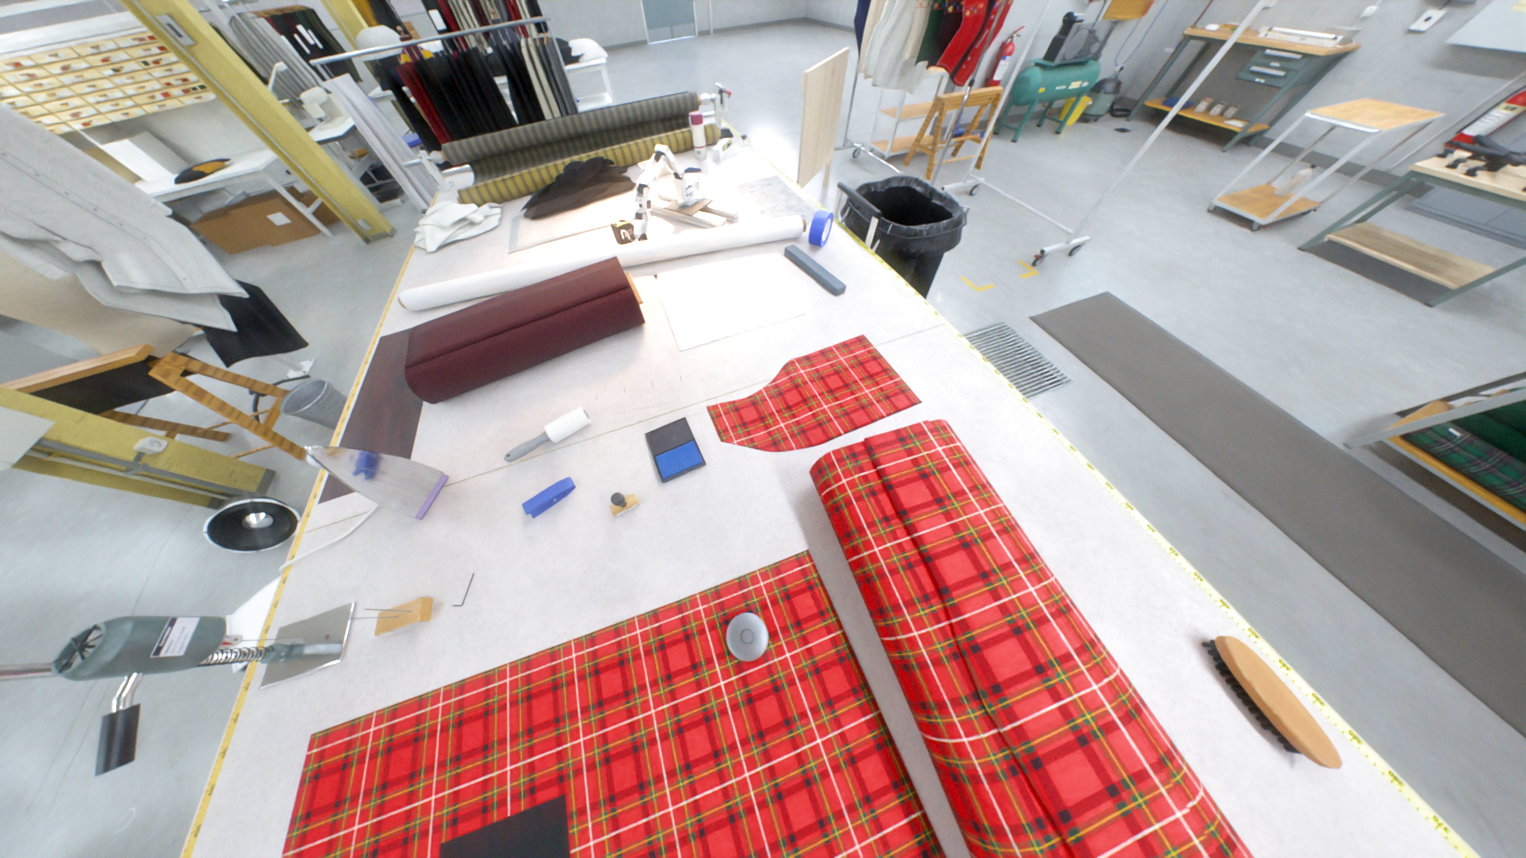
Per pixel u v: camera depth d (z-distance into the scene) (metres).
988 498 0.542
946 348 0.906
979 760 0.375
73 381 1.359
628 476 0.757
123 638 0.372
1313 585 1.240
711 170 1.647
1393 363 1.794
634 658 0.564
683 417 0.825
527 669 0.562
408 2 7.240
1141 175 3.222
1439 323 1.938
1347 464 1.488
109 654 0.361
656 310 1.066
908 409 0.806
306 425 2.065
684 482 0.741
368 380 0.987
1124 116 4.145
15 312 1.329
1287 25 3.081
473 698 0.542
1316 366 1.818
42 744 1.203
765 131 4.388
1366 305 2.062
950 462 0.576
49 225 1.172
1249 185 3.022
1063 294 2.284
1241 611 1.216
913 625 0.458
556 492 0.715
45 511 1.826
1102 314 2.147
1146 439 1.644
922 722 0.432
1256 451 1.559
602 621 0.600
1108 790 0.345
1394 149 2.263
